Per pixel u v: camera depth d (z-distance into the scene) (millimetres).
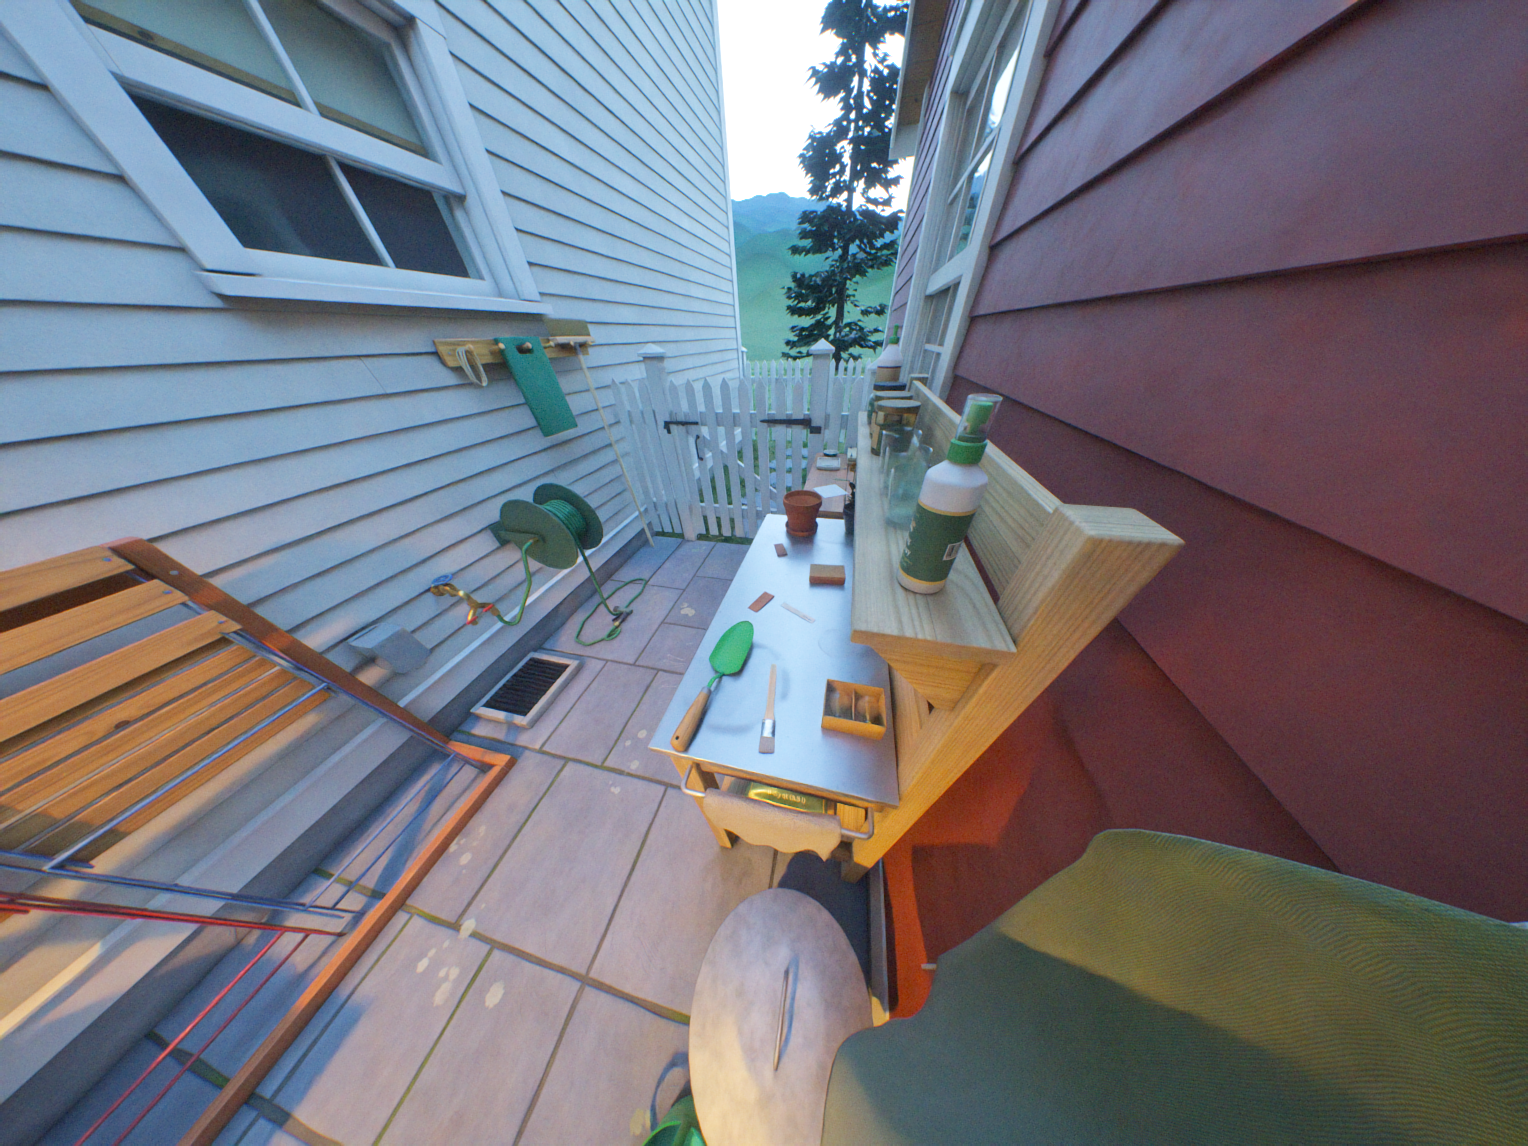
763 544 1027
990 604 264
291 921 903
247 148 2046
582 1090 689
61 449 615
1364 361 144
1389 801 123
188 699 679
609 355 1938
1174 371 228
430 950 854
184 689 675
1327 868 139
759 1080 468
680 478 2210
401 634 1138
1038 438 385
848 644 689
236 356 773
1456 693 115
